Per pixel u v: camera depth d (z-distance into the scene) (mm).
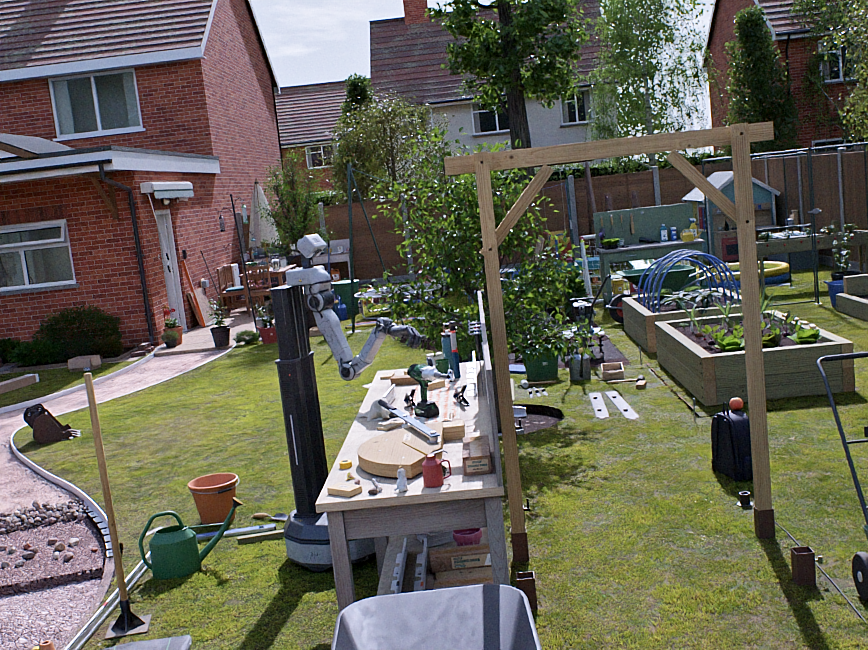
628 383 9035
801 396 7846
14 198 15021
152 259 15365
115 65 19294
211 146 19765
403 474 3682
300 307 5397
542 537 5406
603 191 20844
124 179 14920
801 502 5527
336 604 4837
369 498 3654
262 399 10155
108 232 15045
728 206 4910
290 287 5303
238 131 22226
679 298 10664
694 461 6498
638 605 4454
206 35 19709
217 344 14434
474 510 3685
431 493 3638
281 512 6356
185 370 12967
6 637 5142
